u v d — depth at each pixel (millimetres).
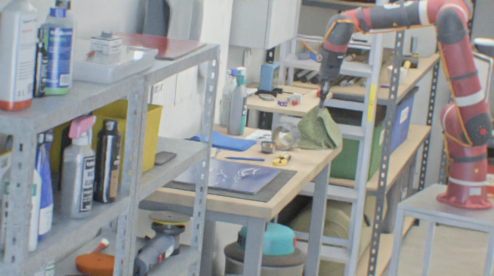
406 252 7475
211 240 5577
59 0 3194
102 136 3428
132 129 3570
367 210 6699
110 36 3508
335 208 6394
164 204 4437
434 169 8636
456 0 5127
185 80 5082
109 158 3435
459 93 5084
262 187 4547
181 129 5133
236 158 4942
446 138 5375
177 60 3830
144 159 3791
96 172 3450
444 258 7433
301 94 5716
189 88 5149
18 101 2908
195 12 4696
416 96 8591
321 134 5282
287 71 6689
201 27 4738
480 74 5278
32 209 2971
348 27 5178
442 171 8626
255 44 5605
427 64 7420
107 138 3425
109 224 4407
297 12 6185
